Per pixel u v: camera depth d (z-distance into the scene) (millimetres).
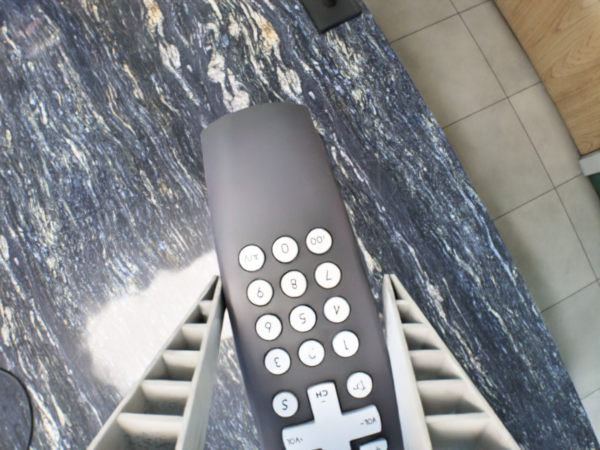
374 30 514
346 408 151
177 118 521
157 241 510
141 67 530
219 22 528
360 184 500
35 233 522
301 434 149
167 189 515
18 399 506
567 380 465
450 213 491
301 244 158
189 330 143
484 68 1227
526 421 465
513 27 1208
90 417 498
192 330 143
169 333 500
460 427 113
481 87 1223
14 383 508
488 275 482
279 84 516
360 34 515
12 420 504
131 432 115
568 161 1189
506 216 1189
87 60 536
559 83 1128
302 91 514
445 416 112
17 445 501
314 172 163
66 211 521
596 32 899
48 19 546
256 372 154
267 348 154
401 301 154
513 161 1200
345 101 509
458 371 125
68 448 497
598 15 866
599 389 1127
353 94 509
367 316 156
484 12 1241
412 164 498
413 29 1250
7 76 544
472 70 1229
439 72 1235
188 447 109
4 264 521
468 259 485
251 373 154
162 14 534
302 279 155
